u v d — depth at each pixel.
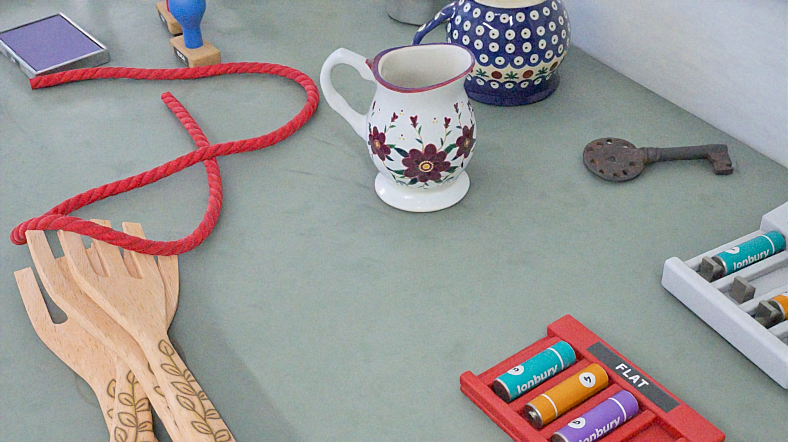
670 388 0.557
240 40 0.906
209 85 0.843
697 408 0.545
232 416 0.551
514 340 0.591
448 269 0.644
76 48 0.879
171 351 0.547
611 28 0.836
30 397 0.568
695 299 0.593
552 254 0.653
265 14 0.947
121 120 0.803
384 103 0.657
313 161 0.748
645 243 0.659
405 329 0.602
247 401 0.560
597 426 0.515
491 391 0.542
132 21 0.944
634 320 0.601
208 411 0.509
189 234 0.682
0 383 0.577
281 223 0.688
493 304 0.617
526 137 0.764
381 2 0.959
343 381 0.570
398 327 0.603
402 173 0.670
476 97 0.803
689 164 0.729
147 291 0.595
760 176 0.714
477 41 0.768
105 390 0.557
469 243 0.665
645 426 0.525
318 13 0.945
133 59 0.884
